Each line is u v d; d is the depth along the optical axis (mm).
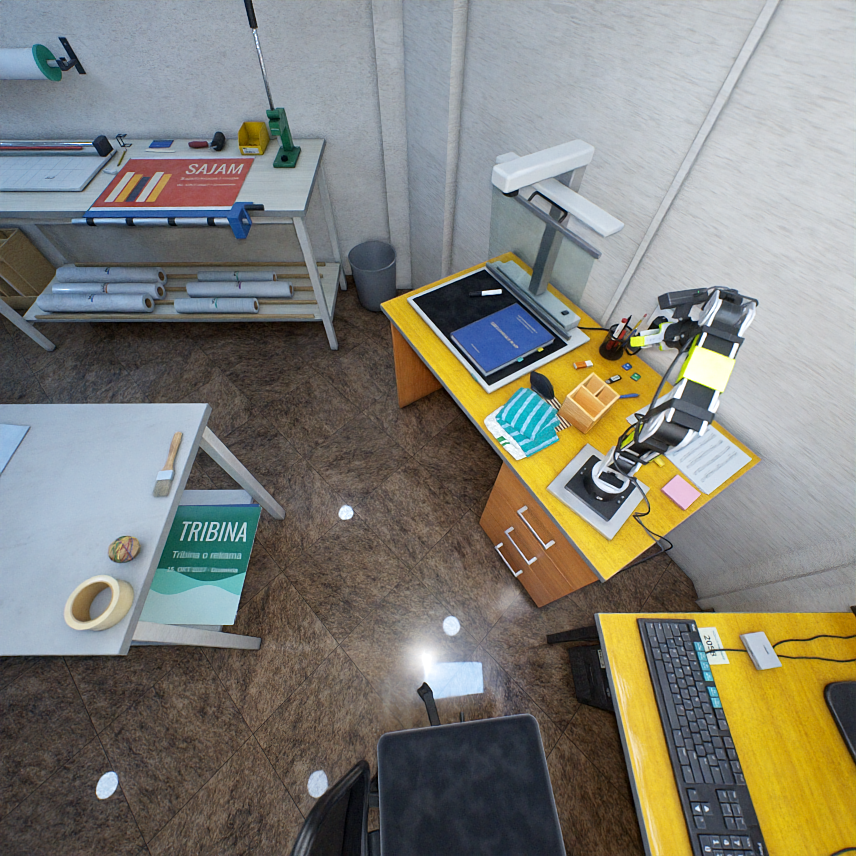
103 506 946
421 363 1915
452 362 1348
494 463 1962
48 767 1342
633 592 1640
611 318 1407
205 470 1942
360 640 1546
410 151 1927
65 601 833
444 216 1932
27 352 2361
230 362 2319
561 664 1503
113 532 912
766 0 750
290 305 2262
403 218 2248
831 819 740
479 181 1681
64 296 2156
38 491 967
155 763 1348
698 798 745
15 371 2282
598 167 1192
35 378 2254
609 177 1176
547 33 1141
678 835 729
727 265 1011
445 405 2152
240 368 2294
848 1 671
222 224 1561
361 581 1664
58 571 866
